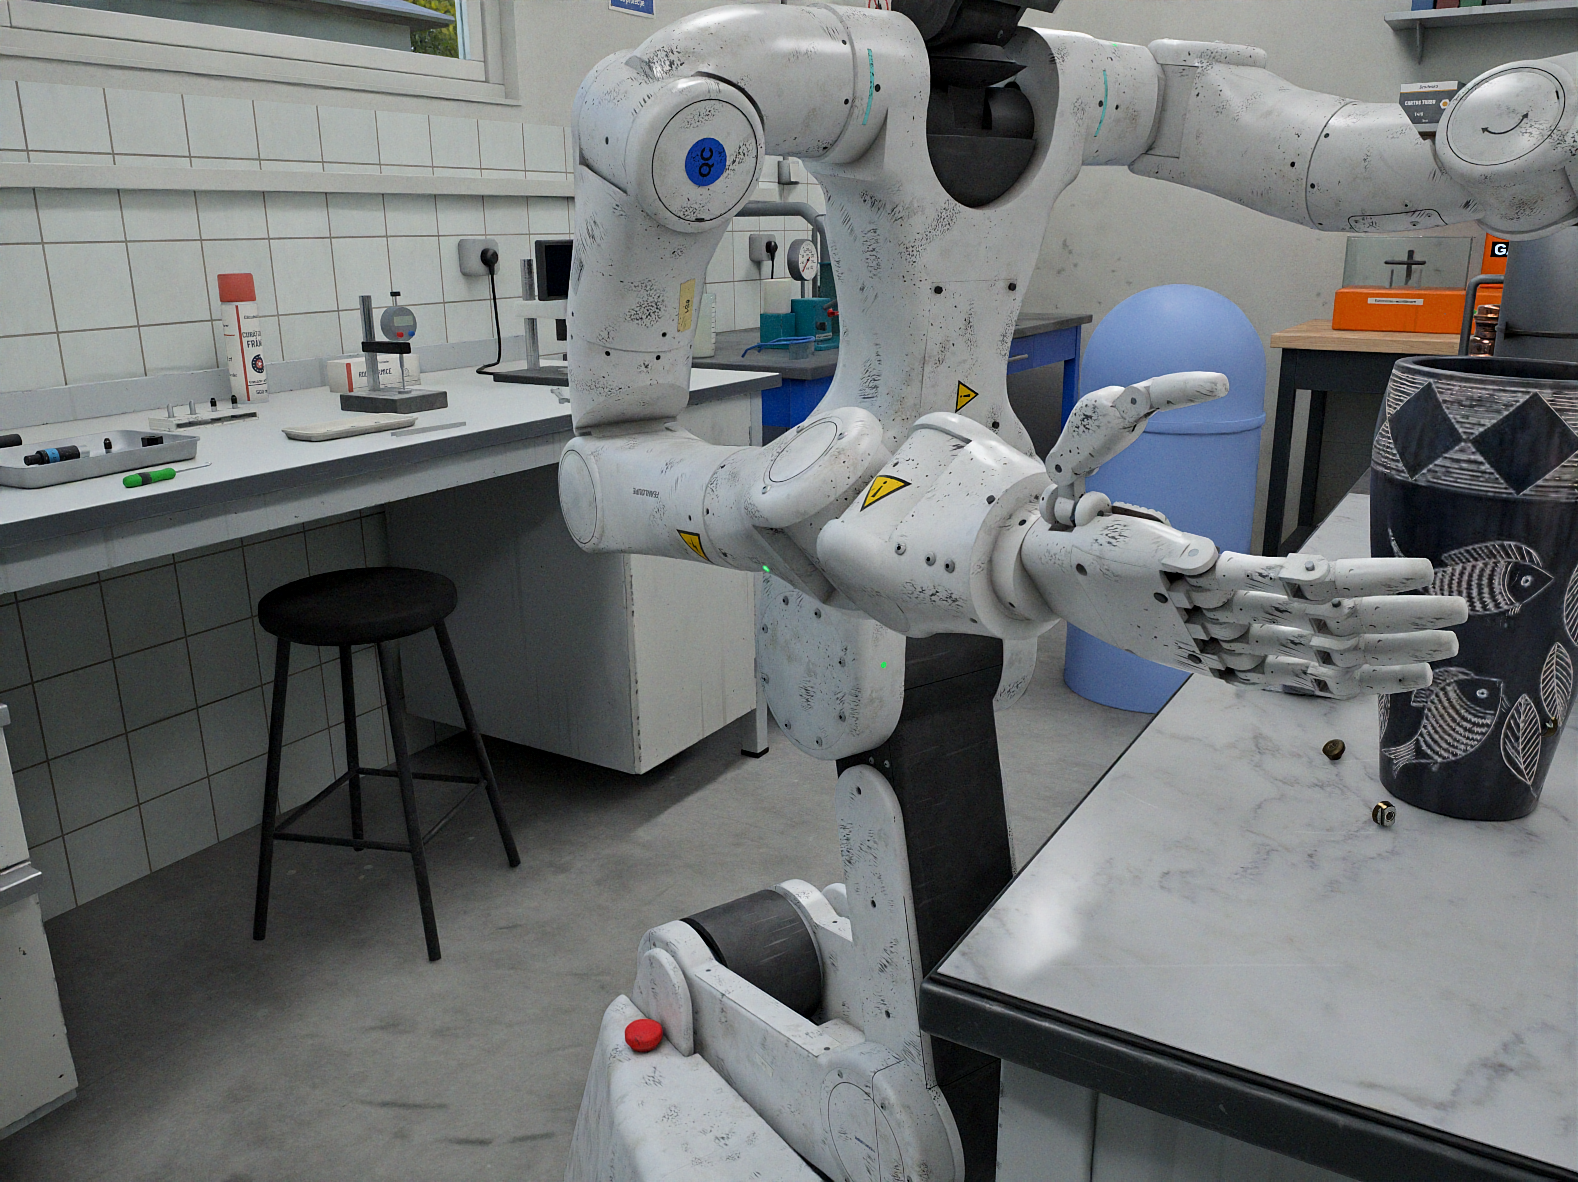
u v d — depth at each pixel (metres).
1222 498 3.044
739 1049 1.246
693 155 0.768
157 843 2.443
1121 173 4.423
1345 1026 0.522
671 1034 1.314
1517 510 0.626
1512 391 0.618
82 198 2.145
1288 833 0.689
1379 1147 0.468
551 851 2.519
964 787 1.052
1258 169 0.928
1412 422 0.657
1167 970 0.563
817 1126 1.140
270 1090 1.817
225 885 2.395
